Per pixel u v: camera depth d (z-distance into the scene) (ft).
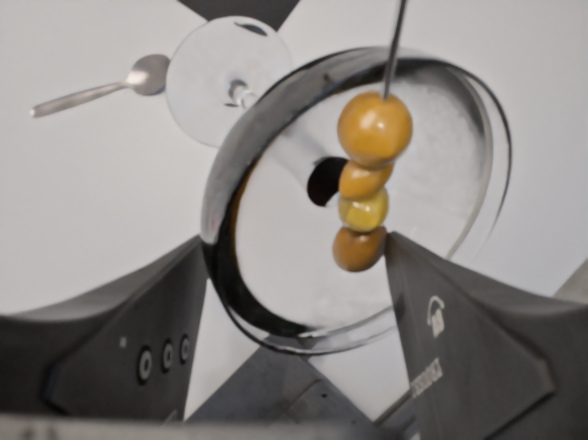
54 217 1.677
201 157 1.629
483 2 1.541
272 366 1.510
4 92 1.680
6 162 1.687
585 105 1.525
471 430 0.268
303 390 1.505
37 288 1.691
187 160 1.633
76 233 1.672
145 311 0.298
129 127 1.646
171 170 1.639
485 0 1.541
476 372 0.259
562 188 1.539
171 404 0.357
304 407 1.473
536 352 0.198
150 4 1.628
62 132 1.666
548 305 0.230
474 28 1.547
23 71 1.672
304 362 1.503
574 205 1.538
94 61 1.649
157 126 1.638
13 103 1.678
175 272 0.365
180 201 1.639
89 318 0.227
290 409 1.477
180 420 0.383
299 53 1.594
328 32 1.584
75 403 0.205
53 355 0.193
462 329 0.278
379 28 1.571
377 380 1.605
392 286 0.457
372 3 1.570
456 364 0.291
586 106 1.525
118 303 0.265
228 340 1.641
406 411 1.501
